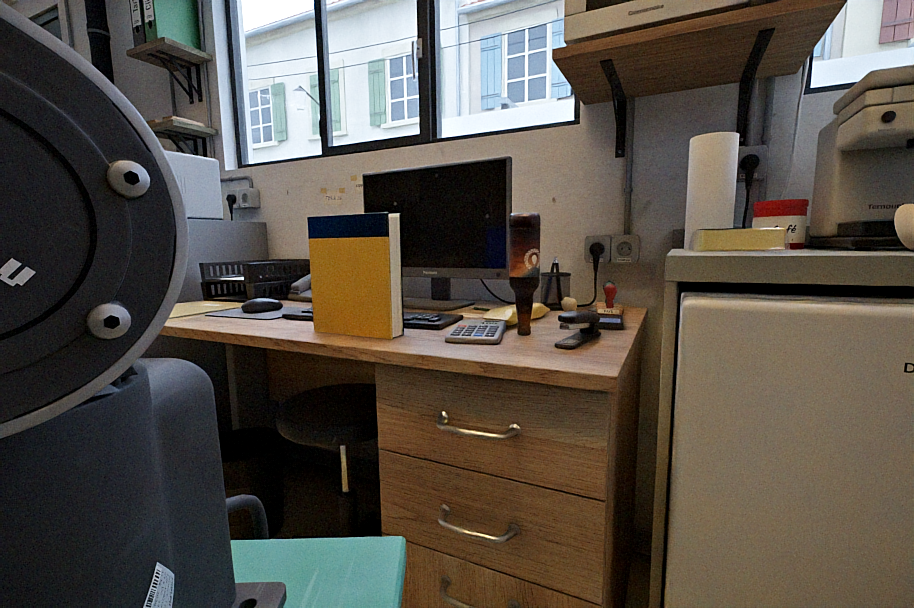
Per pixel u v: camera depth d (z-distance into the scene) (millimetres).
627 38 865
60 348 68
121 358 75
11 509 74
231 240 1696
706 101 1121
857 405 537
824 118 1023
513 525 727
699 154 904
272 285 1477
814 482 567
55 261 66
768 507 593
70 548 81
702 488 627
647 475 1303
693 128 1141
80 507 83
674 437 641
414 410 789
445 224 1263
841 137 780
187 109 1993
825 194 849
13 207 62
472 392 732
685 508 640
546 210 1335
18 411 65
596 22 898
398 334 891
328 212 1708
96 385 72
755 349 577
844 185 810
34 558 77
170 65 1921
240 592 150
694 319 604
